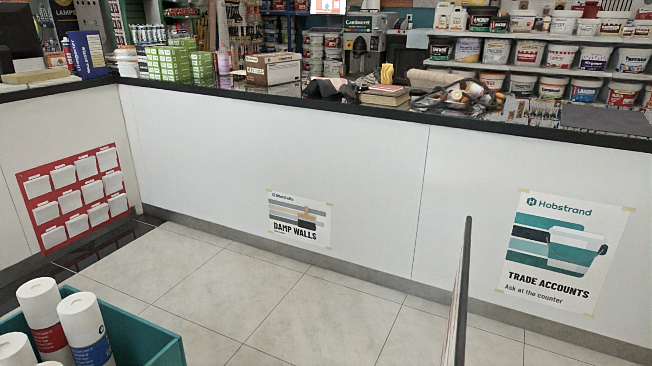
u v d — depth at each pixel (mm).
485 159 1749
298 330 1946
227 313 2046
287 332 1934
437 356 1814
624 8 5628
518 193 1742
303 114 2069
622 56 4130
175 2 5167
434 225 1978
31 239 2301
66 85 2283
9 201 2158
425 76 3603
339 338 1903
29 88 2176
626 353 1796
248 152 2328
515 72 4908
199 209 2708
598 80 4348
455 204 1888
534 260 1822
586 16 5558
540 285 1854
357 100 2016
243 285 2252
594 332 1826
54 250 2428
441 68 5025
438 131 1794
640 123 1640
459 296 437
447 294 2094
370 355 1813
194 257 2493
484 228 1870
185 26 4976
